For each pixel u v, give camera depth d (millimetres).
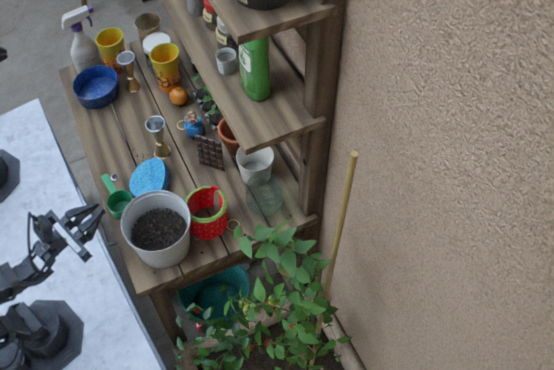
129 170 1522
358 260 1363
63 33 2993
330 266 1098
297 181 1583
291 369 1680
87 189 2463
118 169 1524
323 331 1741
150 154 1549
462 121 758
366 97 1002
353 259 1394
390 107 935
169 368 2059
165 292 1429
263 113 1146
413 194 976
